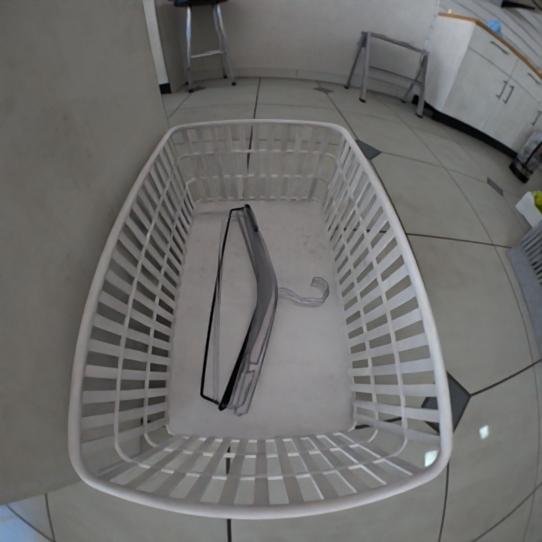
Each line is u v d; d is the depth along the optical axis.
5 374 0.081
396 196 0.548
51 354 0.136
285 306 0.379
